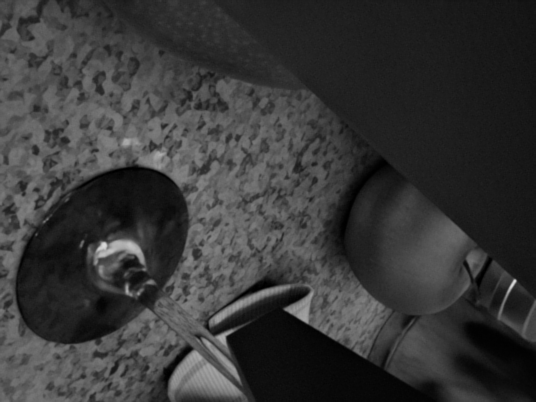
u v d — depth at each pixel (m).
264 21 0.065
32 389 0.256
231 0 0.071
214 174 0.271
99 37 0.211
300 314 0.328
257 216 0.300
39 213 0.224
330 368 0.115
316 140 0.305
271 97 0.274
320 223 0.335
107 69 0.218
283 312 0.122
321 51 0.056
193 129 0.253
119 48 0.217
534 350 0.408
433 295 0.320
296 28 0.059
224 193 0.280
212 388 0.328
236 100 0.261
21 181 0.215
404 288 0.320
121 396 0.292
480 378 0.397
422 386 0.413
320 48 0.056
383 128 0.050
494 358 0.401
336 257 0.359
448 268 0.314
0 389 0.246
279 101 0.278
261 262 0.317
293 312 0.318
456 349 0.409
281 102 0.279
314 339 0.118
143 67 0.227
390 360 0.425
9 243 0.222
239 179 0.282
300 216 0.322
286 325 0.120
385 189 0.323
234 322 0.319
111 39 0.214
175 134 0.248
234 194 0.284
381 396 0.112
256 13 0.066
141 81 0.228
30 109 0.206
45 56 0.202
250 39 0.175
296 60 0.061
